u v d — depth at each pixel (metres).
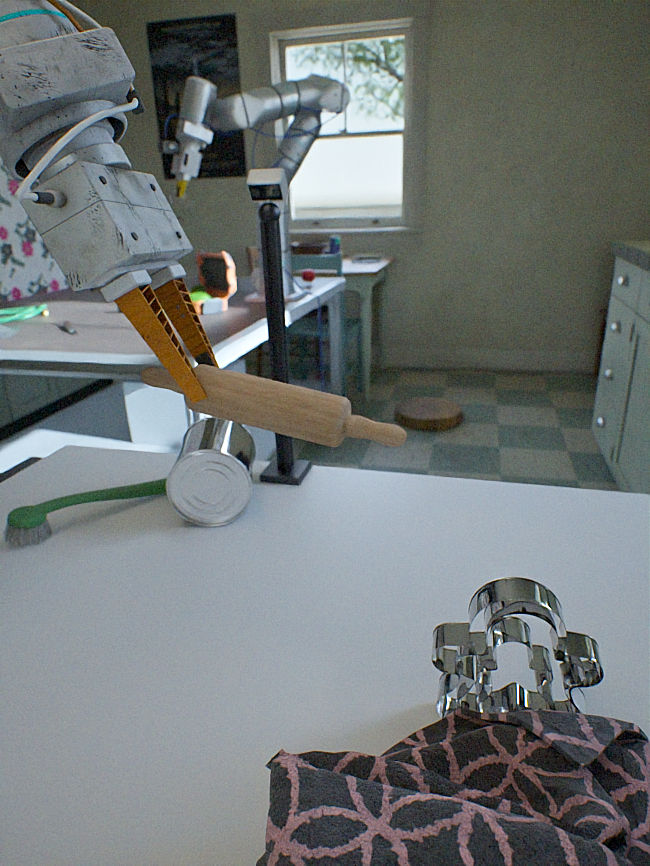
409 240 3.786
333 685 0.483
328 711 0.459
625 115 3.283
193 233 4.131
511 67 3.326
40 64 0.389
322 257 2.972
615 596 0.576
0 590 0.618
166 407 2.250
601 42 3.187
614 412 2.271
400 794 0.336
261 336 1.826
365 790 0.338
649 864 0.338
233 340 1.654
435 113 3.501
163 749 0.432
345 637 0.535
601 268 3.597
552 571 0.617
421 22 3.332
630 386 2.091
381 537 0.689
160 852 0.363
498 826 0.313
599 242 3.547
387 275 3.827
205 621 0.562
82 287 0.434
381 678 0.488
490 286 3.789
